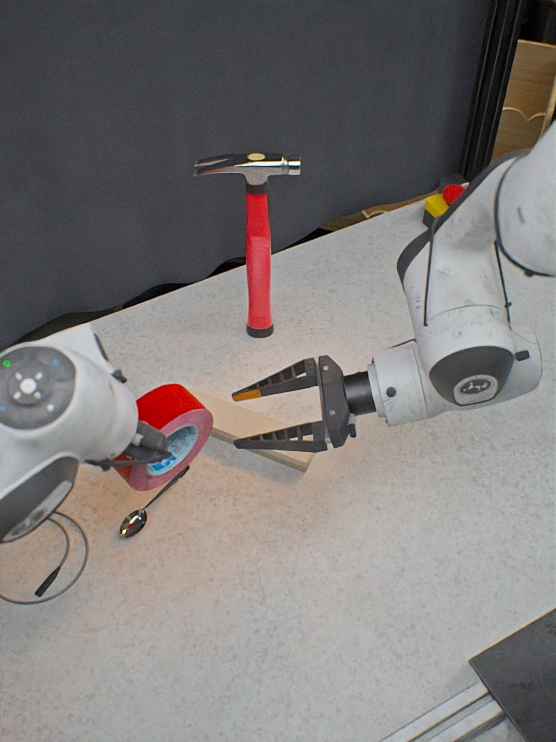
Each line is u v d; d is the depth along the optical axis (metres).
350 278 1.432
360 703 0.965
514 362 0.878
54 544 1.097
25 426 0.632
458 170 1.567
